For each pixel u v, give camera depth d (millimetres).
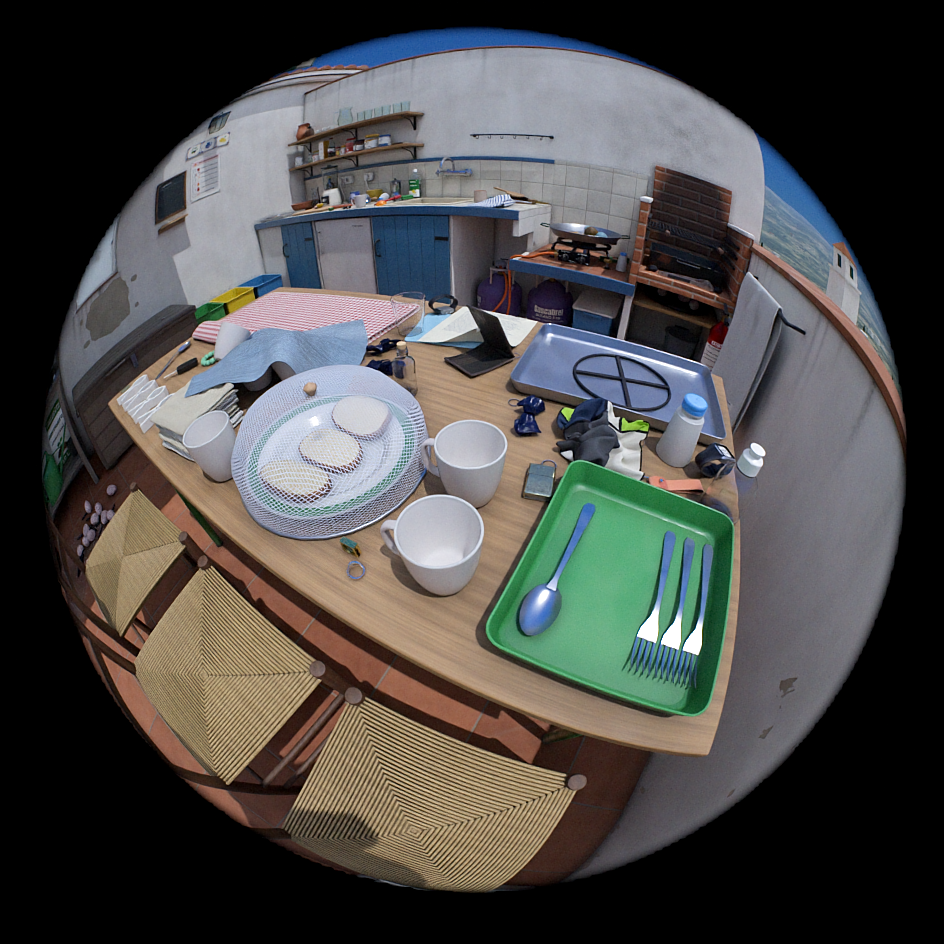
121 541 695
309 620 1051
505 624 354
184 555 1082
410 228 1912
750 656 552
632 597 372
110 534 700
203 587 648
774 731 303
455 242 1920
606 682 305
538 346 771
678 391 673
